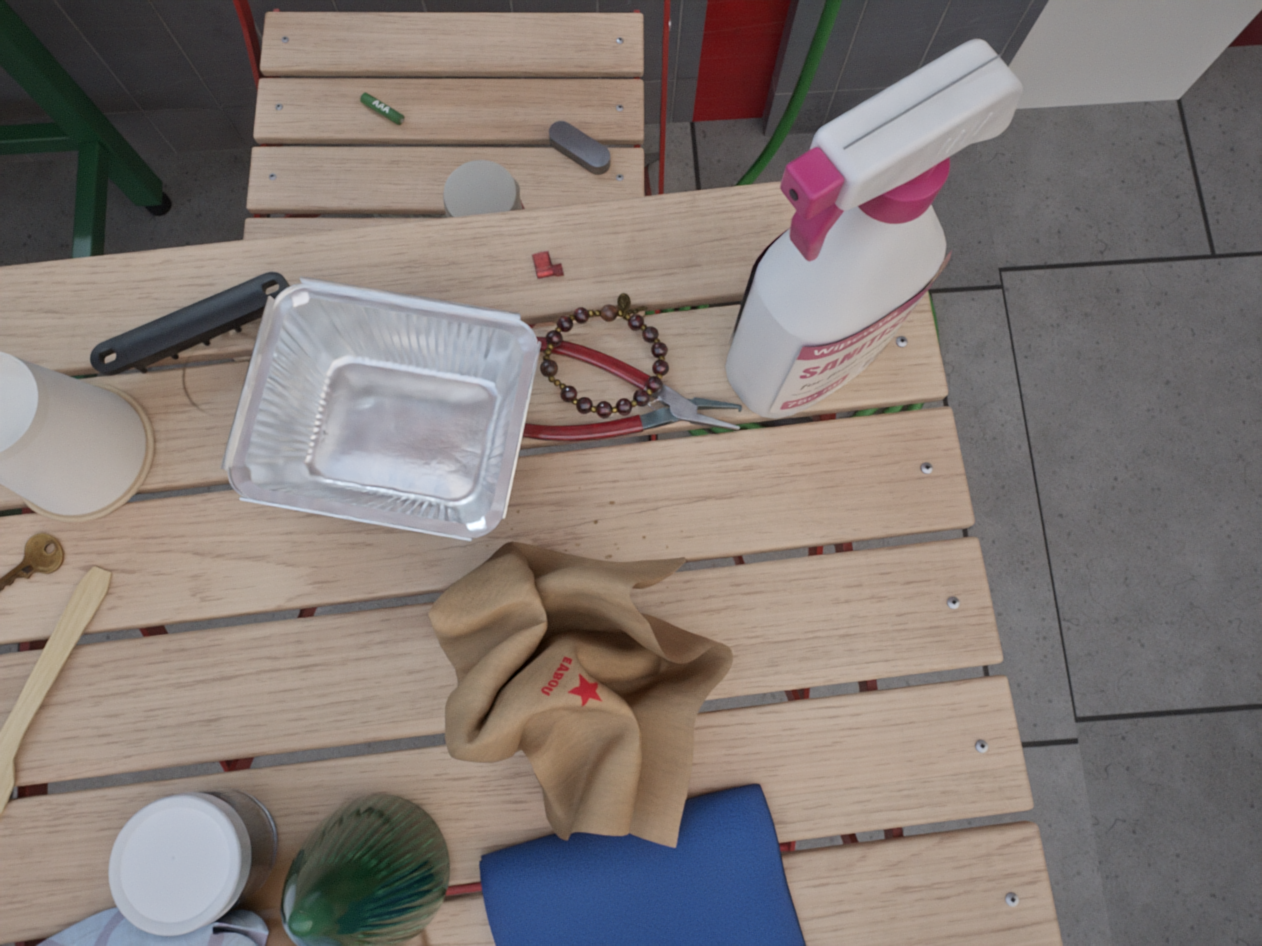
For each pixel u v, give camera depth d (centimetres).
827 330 43.9
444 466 55.6
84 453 50.7
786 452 56.0
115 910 49.8
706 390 56.8
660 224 59.2
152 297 58.0
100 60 120.1
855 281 41.4
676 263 58.6
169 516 55.0
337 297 53.2
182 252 58.7
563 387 55.0
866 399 56.7
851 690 123.3
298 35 92.8
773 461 55.9
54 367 57.0
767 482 55.6
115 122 132.3
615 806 45.6
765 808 50.3
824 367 48.0
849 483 55.6
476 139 90.6
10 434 47.4
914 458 55.9
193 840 45.9
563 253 58.8
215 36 117.4
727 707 122.8
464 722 45.4
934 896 50.6
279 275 55.7
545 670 46.1
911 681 123.6
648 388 55.4
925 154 33.5
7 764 51.5
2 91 124.5
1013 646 124.6
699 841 49.5
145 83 124.9
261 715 52.6
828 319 43.3
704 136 141.0
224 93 127.9
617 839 49.8
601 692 45.7
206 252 58.7
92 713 52.6
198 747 52.2
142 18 113.6
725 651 50.4
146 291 58.1
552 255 58.7
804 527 55.0
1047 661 124.2
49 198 138.5
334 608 125.4
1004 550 127.4
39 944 49.3
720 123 141.5
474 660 51.5
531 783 51.8
